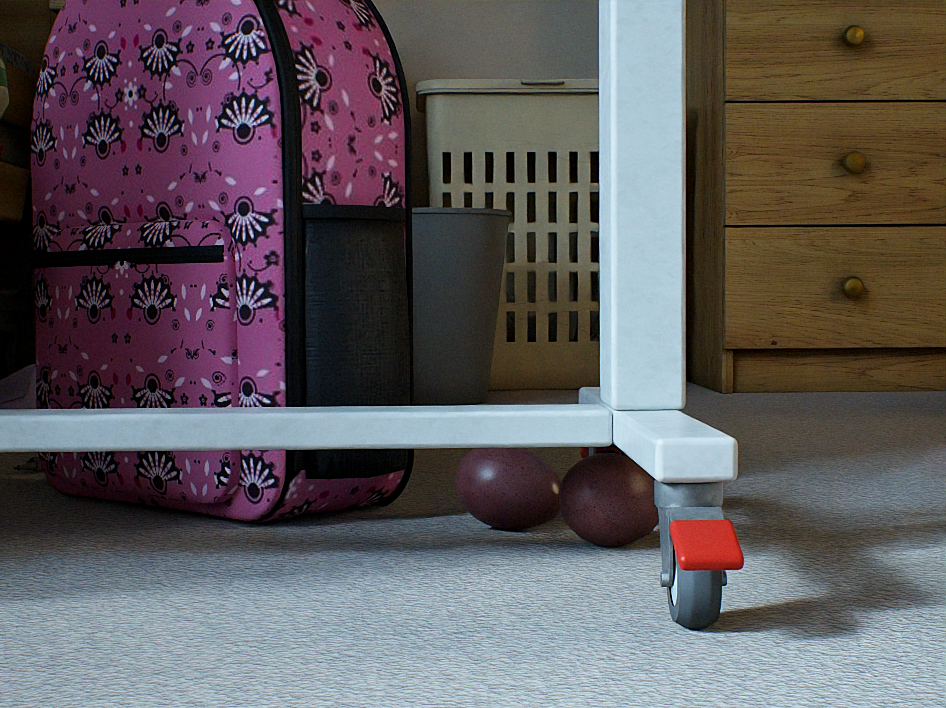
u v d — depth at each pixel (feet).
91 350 3.654
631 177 2.802
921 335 7.571
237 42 3.324
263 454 3.330
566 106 7.855
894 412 6.405
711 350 7.896
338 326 3.327
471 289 6.850
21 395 5.399
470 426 2.841
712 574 2.282
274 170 3.281
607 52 2.845
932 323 7.570
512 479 3.238
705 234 8.043
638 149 2.800
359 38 3.502
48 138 3.815
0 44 7.872
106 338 3.607
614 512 2.989
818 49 7.489
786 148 7.509
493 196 7.883
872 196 7.531
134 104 3.560
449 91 7.782
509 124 7.850
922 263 7.554
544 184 7.885
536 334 7.950
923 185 7.535
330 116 3.371
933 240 7.549
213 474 3.389
